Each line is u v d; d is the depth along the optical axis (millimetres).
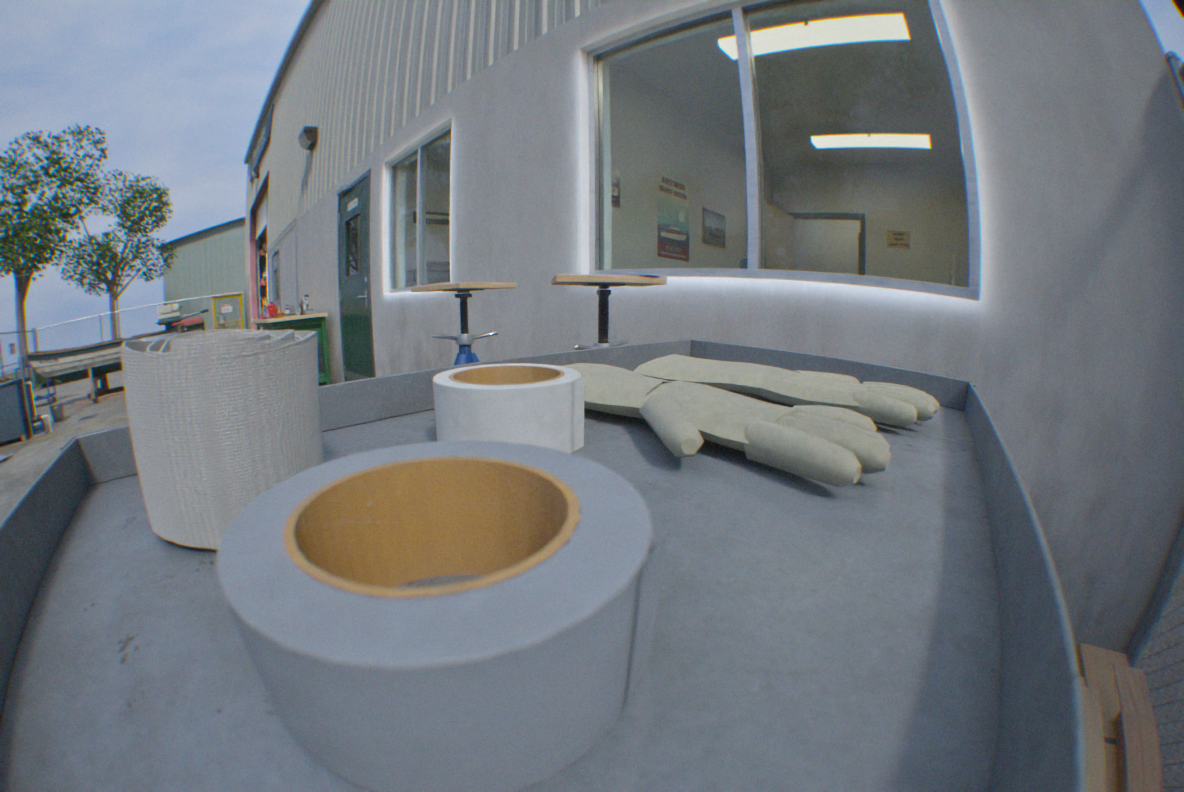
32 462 2120
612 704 95
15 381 2684
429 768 71
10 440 2640
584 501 124
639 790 80
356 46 3440
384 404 389
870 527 190
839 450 218
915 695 90
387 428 364
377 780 73
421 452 162
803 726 91
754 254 1356
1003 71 538
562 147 1785
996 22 469
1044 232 628
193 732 76
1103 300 526
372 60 3157
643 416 333
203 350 148
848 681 103
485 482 157
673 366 510
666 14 1251
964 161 775
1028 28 392
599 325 1244
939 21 633
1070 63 338
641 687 113
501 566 165
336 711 67
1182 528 302
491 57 2002
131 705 74
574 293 1915
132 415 144
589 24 1501
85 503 185
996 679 82
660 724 99
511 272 2194
